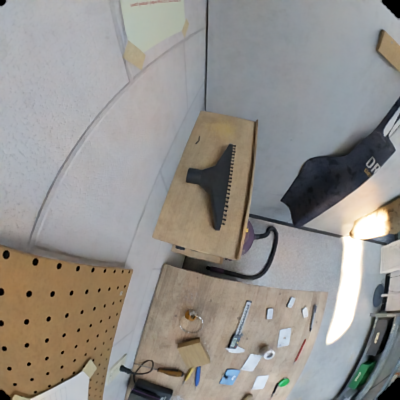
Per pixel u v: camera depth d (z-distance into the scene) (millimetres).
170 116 321
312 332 419
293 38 270
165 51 203
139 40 135
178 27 197
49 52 54
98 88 121
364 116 357
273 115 560
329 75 317
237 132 525
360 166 461
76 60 81
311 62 313
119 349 280
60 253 123
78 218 146
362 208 827
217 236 391
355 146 492
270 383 333
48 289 82
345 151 544
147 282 435
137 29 121
